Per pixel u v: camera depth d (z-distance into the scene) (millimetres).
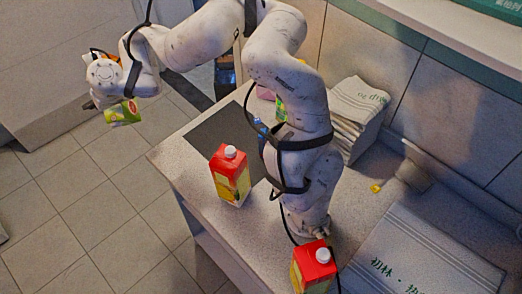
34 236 1938
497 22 569
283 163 685
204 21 639
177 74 2590
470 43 545
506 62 521
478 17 577
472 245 997
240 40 1501
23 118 2066
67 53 2007
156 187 2082
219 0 670
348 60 1114
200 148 1190
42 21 1826
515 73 520
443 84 924
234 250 1005
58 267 1843
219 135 1218
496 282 940
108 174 2139
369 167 1139
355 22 1011
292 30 649
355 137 1029
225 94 2375
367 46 1029
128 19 2130
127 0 2057
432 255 979
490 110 874
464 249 987
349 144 1058
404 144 1122
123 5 2058
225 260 1734
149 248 1884
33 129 2147
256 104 1296
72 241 1916
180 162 1164
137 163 2177
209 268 1820
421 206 1063
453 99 928
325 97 676
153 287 1777
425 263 968
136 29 771
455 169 1060
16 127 2071
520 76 517
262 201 1080
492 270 956
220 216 1056
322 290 871
